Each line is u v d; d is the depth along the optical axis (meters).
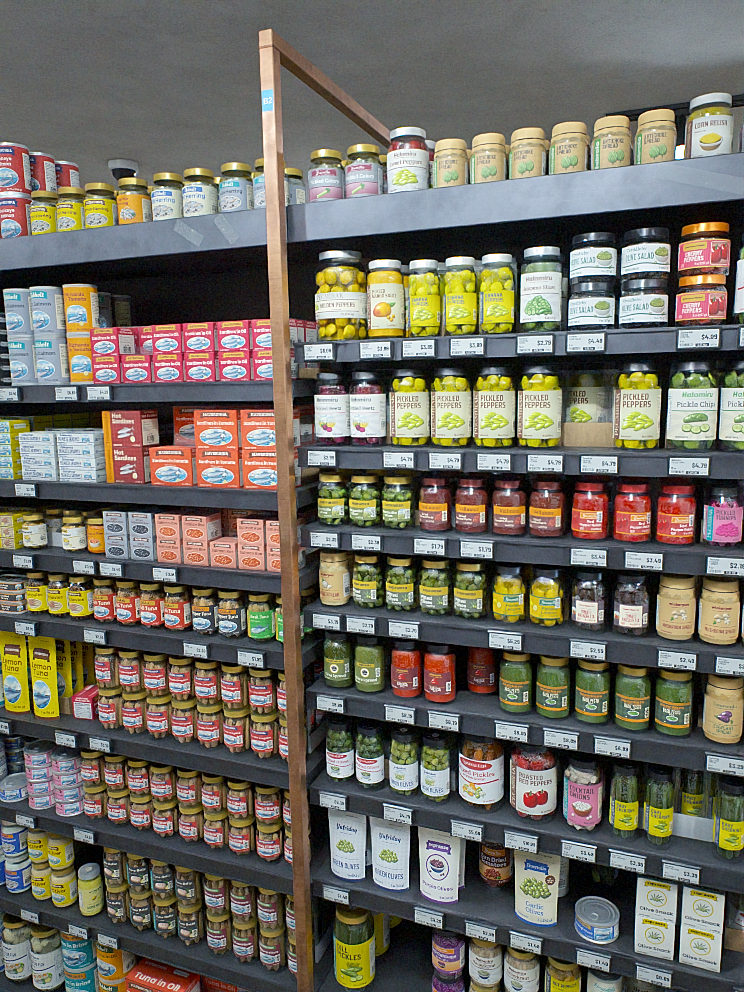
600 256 1.270
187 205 1.544
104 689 1.851
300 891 1.613
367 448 1.462
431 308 1.396
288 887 1.703
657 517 1.322
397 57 2.248
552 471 1.327
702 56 2.286
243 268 1.927
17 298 1.752
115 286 2.116
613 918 1.479
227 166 1.502
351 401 1.487
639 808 1.453
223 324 1.555
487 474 1.488
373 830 1.639
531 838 1.445
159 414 2.129
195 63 2.261
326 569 1.557
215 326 1.574
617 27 2.083
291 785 1.577
